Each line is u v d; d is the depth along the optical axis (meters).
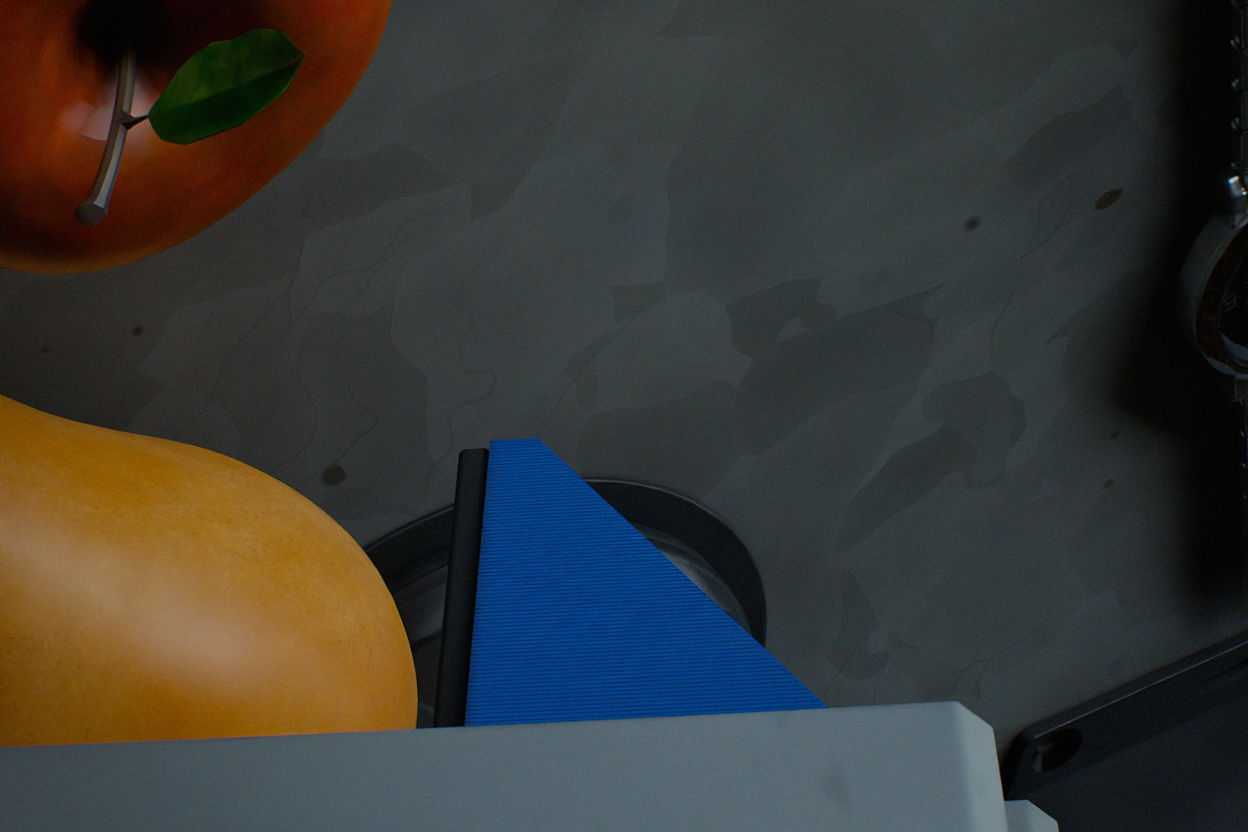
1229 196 0.434
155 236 0.291
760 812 0.126
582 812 0.127
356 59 0.289
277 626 0.338
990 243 0.429
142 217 0.287
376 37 0.291
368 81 0.362
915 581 0.470
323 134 0.364
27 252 0.286
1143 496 0.482
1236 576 0.508
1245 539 0.494
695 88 0.386
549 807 0.127
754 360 0.422
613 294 0.403
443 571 0.413
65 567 0.329
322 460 0.399
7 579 0.325
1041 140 0.420
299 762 0.131
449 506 0.414
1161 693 0.515
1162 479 0.482
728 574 0.447
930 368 0.440
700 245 0.404
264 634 0.337
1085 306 0.446
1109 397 0.462
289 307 0.379
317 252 0.376
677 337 0.413
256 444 0.392
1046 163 0.423
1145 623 0.505
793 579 0.457
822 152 0.403
